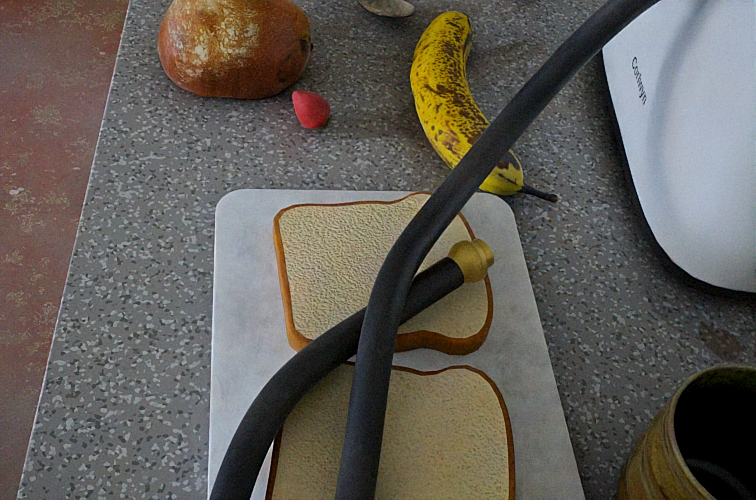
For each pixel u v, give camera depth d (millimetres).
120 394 477
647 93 587
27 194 1744
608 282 562
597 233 588
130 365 488
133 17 680
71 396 473
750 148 484
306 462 437
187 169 586
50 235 1686
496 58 695
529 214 592
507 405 485
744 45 475
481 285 519
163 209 562
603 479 475
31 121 1871
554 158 630
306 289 504
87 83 1963
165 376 486
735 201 505
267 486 428
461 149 585
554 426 479
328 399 460
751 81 472
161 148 595
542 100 534
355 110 639
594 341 532
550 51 708
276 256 528
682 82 537
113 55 2031
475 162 524
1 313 1566
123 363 489
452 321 500
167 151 594
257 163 596
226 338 493
